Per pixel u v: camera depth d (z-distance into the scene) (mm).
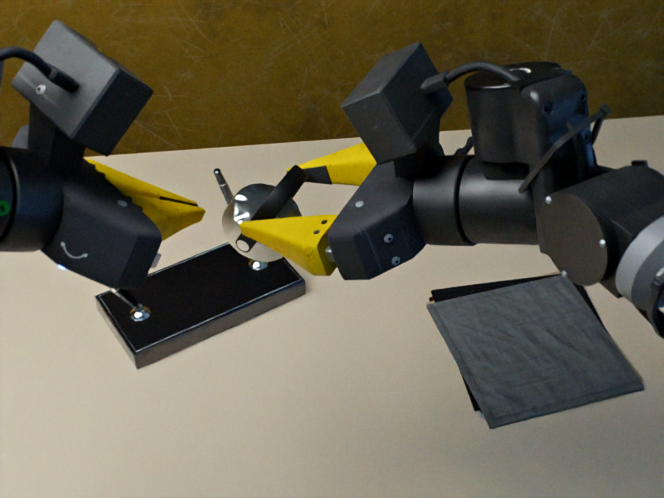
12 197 520
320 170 720
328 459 915
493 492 892
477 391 973
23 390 968
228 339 1023
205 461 911
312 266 629
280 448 923
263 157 1254
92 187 562
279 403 963
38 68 501
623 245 508
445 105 619
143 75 1424
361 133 594
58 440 925
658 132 1312
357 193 638
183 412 952
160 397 965
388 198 620
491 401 964
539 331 1034
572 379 987
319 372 993
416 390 978
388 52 1446
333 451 922
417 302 1069
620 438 940
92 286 1077
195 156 1253
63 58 531
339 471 906
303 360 1004
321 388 978
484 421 951
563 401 966
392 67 595
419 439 934
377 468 909
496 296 1072
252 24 1394
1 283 1078
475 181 602
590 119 547
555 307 1061
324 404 963
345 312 1055
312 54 1434
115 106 522
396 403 966
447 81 592
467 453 923
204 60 1421
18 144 575
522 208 584
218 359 1003
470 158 624
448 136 1296
